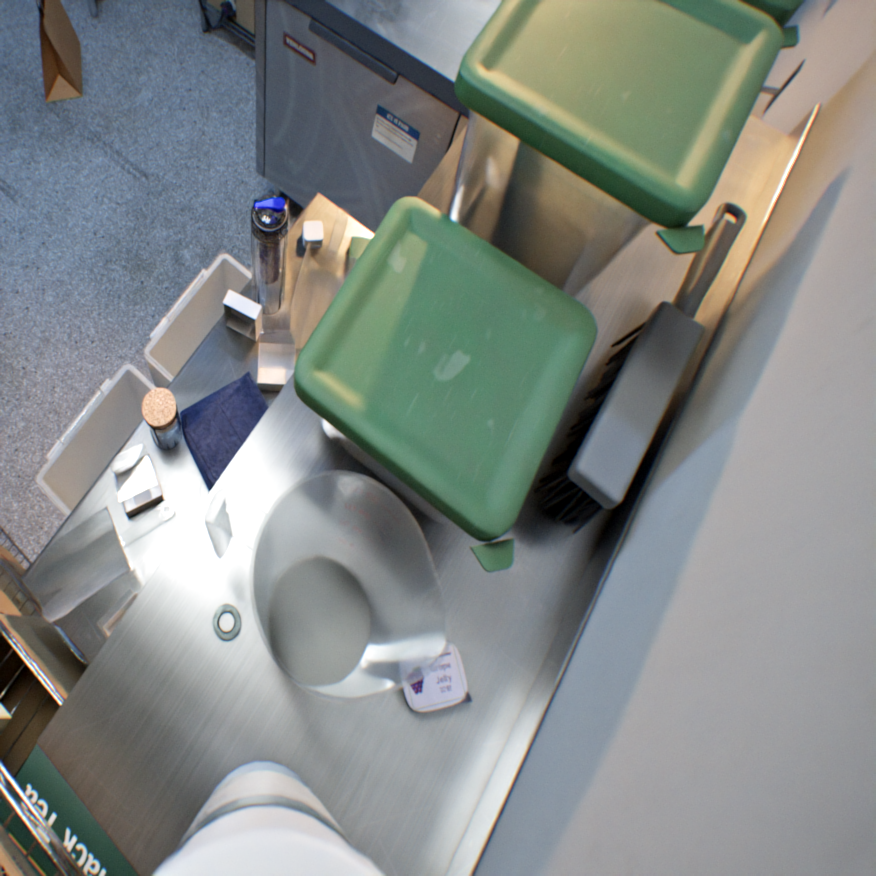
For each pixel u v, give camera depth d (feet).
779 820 0.683
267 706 1.517
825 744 0.682
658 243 1.970
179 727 1.505
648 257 1.952
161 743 1.494
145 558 3.329
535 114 1.333
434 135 5.224
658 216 1.273
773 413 1.184
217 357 3.750
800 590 0.850
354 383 1.453
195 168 8.172
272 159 7.082
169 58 8.922
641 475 1.611
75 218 7.931
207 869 0.463
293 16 5.476
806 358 1.184
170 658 1.563
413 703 1.471
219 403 3.588
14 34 9.191
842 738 0.666
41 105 8.658
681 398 1.651
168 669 1.553
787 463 1.048
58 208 7.997
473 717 1.495
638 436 1.479
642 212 1.291
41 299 7.506
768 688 0.805
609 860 0.909
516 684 1.519
